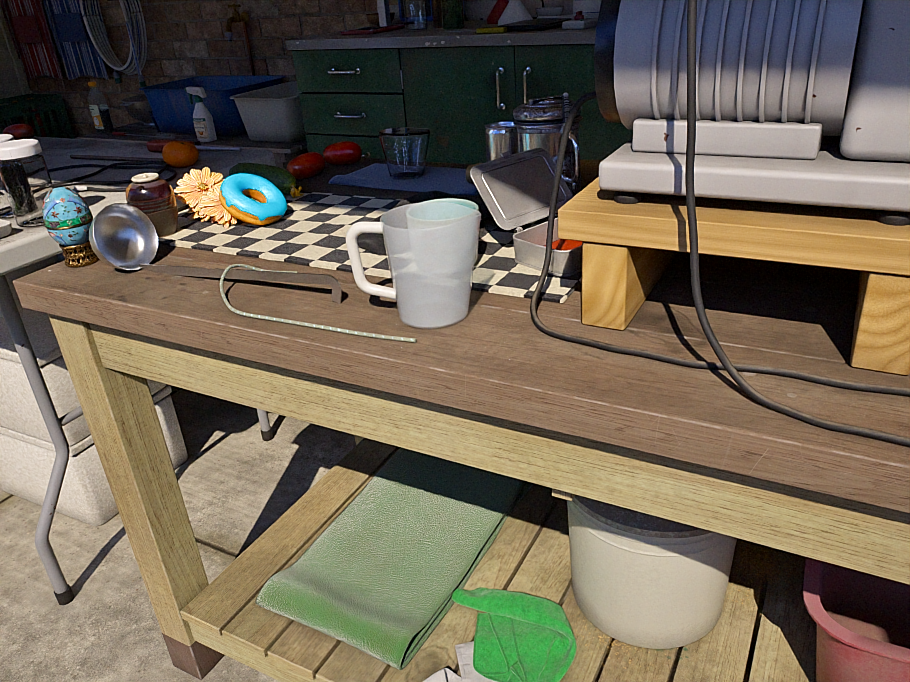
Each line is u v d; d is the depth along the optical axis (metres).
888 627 1.072
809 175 0.588
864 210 0.616
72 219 0.949
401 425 0.765
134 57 3.626
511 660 1.053
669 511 0.649
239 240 1.027
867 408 0.564
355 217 1.082
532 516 1.346
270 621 1.167
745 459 0.556
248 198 1.055
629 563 0.997
